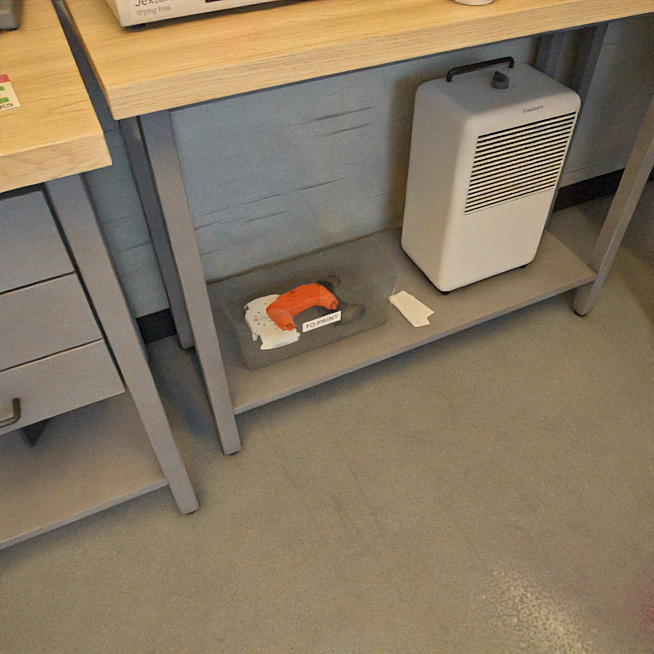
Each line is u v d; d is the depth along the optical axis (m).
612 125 1.834
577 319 1.641
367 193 1.586
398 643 1.068
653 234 1.908
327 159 1.456
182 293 0.987
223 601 1.124
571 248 1.861
